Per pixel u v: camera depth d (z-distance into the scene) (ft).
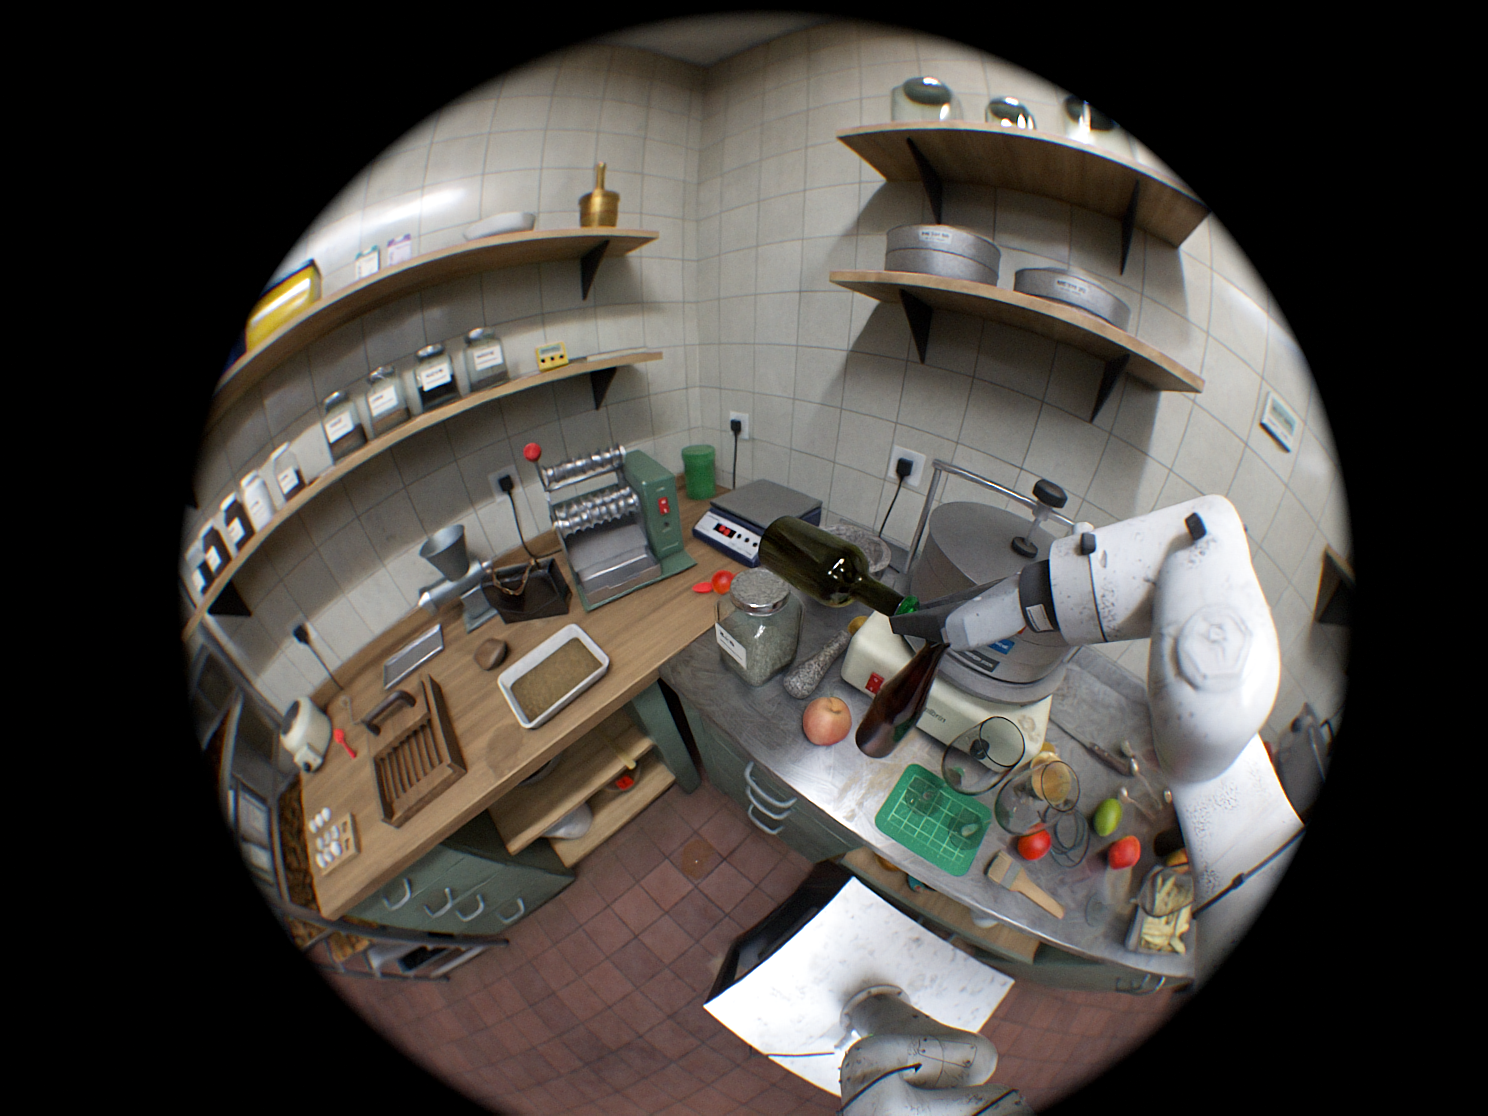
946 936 2.293
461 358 1.475
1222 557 0.184
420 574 1.962
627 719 2.997
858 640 1.683
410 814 0.973
